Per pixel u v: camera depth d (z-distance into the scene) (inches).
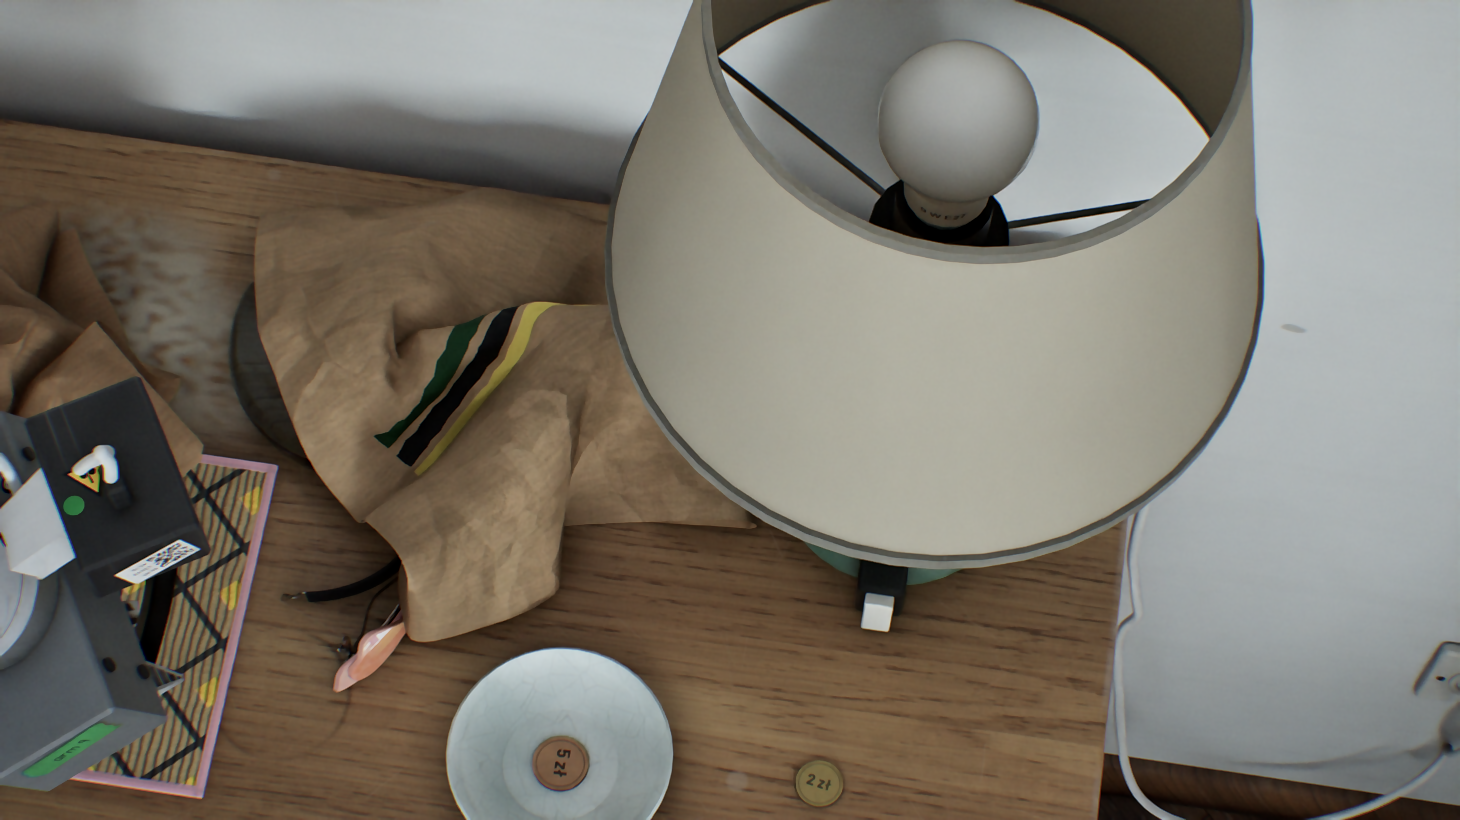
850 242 41.18
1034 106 44.49
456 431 55.81
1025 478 45.24
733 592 56.30
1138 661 79.81
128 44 58.35
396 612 55.45
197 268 58.74
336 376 55.72
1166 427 46.14
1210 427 47.67
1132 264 41.85
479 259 57.61
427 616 54.34
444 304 56.45
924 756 55.09
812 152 58.20
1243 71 41.86
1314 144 55.24
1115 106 55.07
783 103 56.71
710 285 44.26
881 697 55.53
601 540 56.66
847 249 41.33
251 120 60.36
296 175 59.62
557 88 57.45
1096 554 56.73
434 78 57.79
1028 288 41.40
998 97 43.94
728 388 45.46
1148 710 83.02
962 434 44.11
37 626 46.62
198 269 58.74
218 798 54.54
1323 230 58.00
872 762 55.03
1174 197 41.26
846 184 59.13
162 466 45.31
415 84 58.11
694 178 43.43
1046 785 54.92
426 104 58.74
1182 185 41.16
